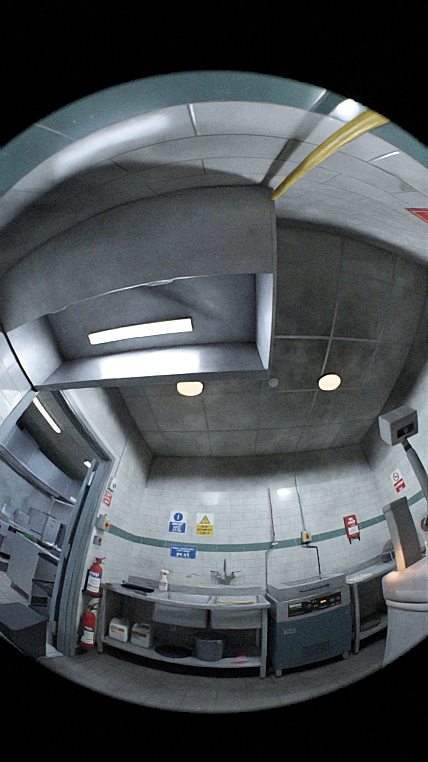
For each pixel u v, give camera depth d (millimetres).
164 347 1074
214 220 419
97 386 838
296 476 2336
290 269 1171
